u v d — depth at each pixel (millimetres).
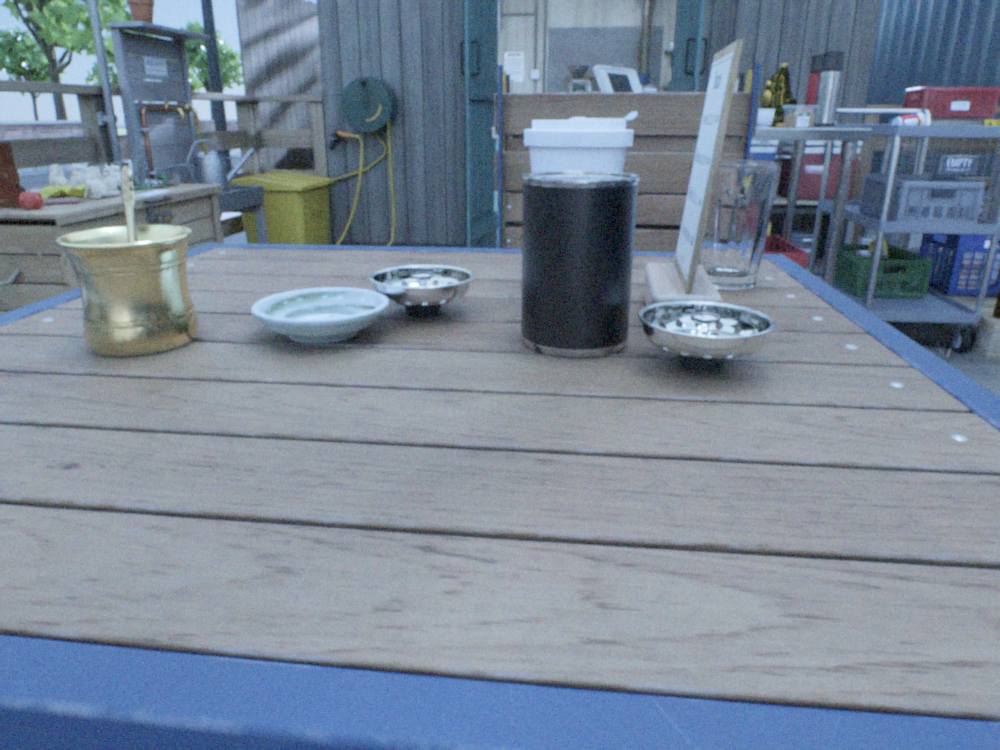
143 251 436
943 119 3853
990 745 169
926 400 383
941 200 2618
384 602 224
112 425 354
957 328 2759
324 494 288
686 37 4086
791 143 4223
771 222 4673
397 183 4923
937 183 2594
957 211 2623
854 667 196
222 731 177
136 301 446
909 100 4135
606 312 444
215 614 218
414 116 4756
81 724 182
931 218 2643
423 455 322
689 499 284
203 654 205
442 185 4886
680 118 1113
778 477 301
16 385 406
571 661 199
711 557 246
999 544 252
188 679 191
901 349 465
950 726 175
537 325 455
